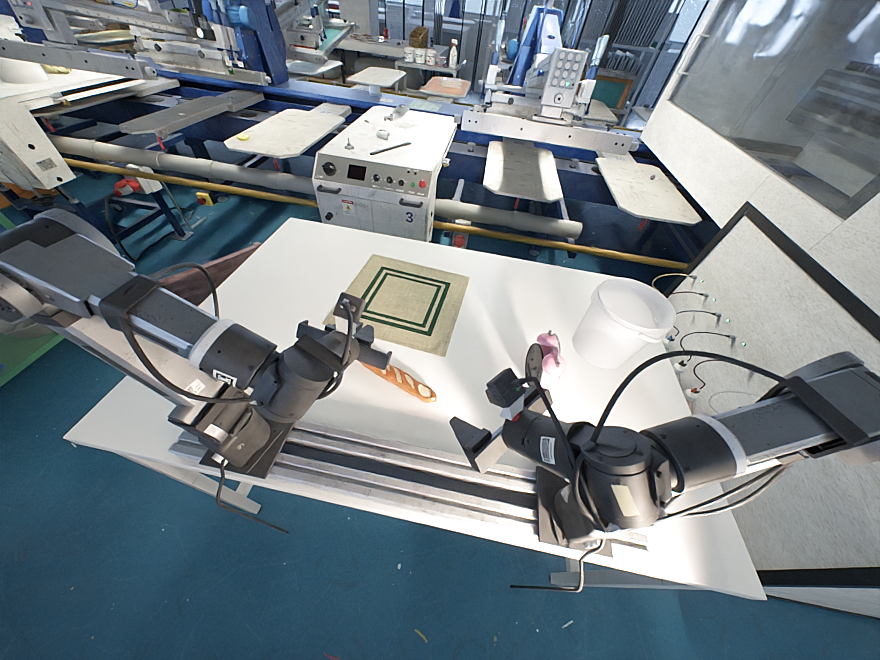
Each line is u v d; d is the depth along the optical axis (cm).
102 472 134.8
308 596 114.3
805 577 91.3
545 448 31.7
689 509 40.9
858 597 93.9
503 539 54.8
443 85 319.1
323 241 109.4
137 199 280.5
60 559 114.8
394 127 181.2
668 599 123.5
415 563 123.7
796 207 113.0
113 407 63.8
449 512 53.2
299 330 45.8
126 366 36.1
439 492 55.2
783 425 26.4
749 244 130.3
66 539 118.8
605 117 295.6
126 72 142.7
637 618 118.8
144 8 165.0
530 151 210.8
